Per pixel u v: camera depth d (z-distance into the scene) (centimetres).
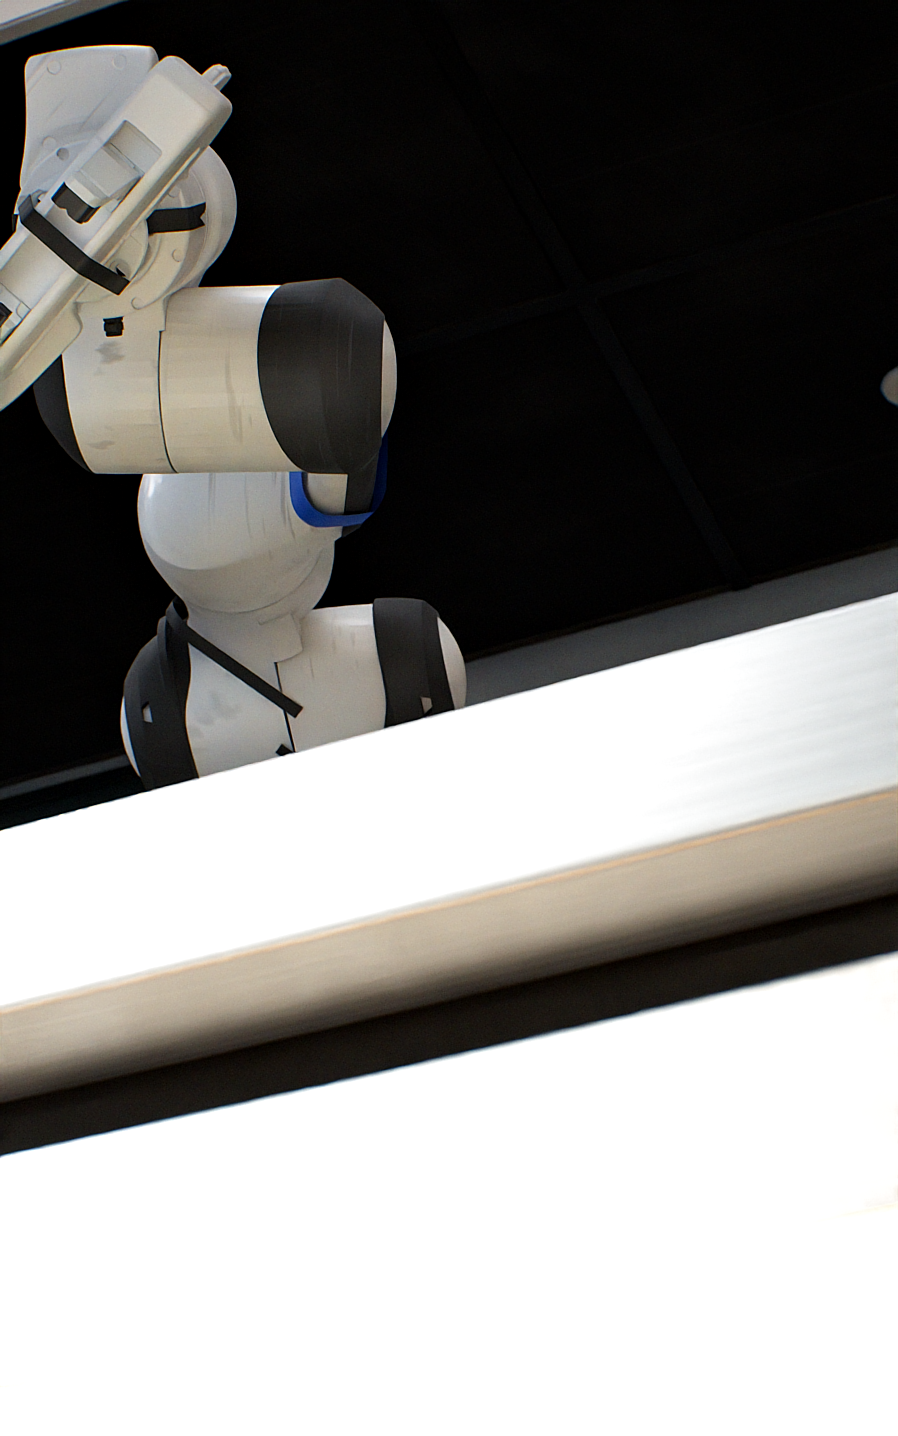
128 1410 71.9
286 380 149.6
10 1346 76.1
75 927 76.0
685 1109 72.4
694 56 310.8
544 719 73.9
